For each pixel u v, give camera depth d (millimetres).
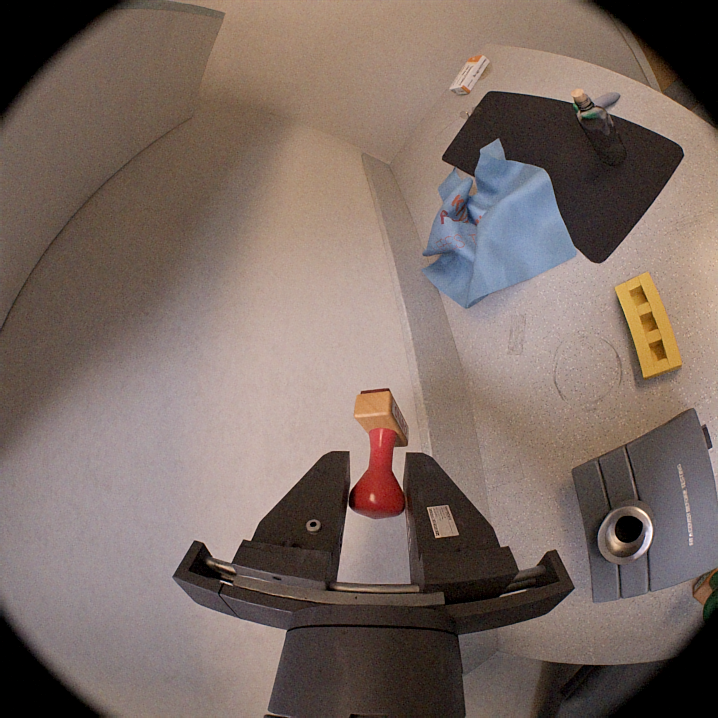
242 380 227
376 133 657
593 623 110
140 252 220
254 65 405
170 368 197
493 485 280
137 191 244
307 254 339
